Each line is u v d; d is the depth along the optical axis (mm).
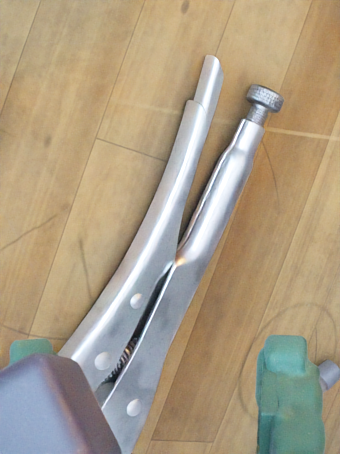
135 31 318
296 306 422
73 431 131
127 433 355
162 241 335
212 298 385
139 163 338
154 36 323
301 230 407
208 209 349
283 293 413
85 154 321
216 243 353
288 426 247
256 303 403
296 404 258
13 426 132
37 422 132
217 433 416
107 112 321
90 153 322
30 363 134
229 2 340
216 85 330
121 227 342
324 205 412
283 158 385
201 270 352
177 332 378
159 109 335
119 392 346
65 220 325
